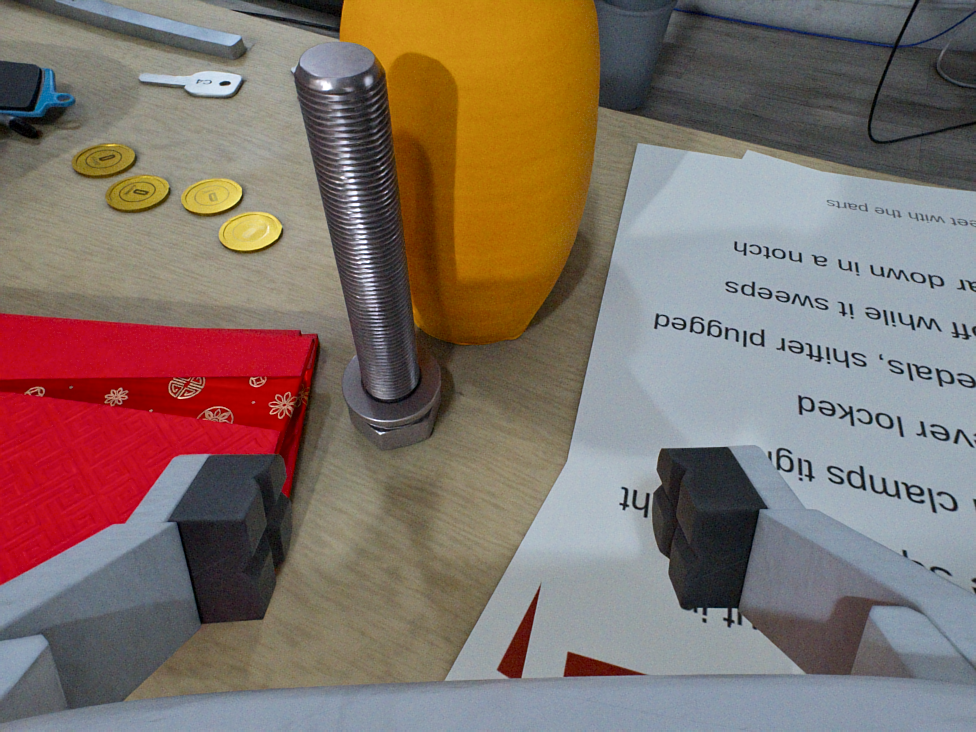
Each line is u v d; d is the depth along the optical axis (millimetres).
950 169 1609
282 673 167
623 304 253
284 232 276
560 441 214
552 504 198
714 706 52
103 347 215
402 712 51
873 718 51
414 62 152
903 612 70
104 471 187
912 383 232
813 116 1756
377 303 166
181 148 311
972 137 1695
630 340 241
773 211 293
